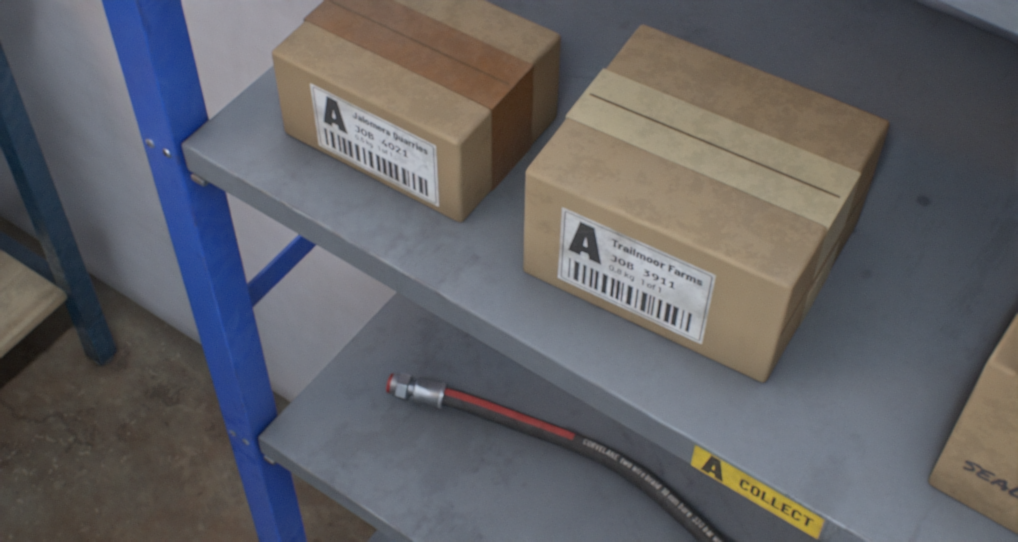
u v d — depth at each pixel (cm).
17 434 240.5
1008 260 91.7
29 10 202.5
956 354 87.2
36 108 224.9
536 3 106.8
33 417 242.6
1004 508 78.6
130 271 248.6
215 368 122.7
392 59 91.6
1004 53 103.5
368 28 93.4
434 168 90.5
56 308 256.8
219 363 121.3
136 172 218.2
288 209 94.8
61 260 223.8
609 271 85.7
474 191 92.7
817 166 83.3
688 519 122.6
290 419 130.7
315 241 95.5
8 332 227.0
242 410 125.8
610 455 126.5
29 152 205.5
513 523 124.2
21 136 202.5
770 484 81.6
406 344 135.9
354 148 94.4
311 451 128.7
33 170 208.1
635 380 86.0
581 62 102.9
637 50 89.4
